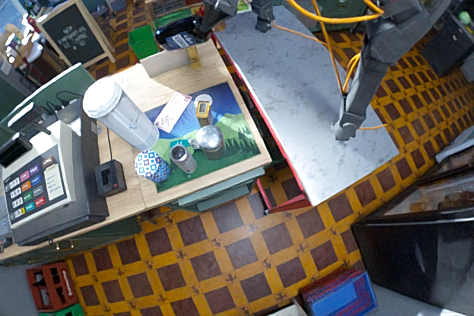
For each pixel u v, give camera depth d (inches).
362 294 42.55
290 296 50.62
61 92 21.91
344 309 42.58
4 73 45.29
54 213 17.72
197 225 57.17
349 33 83.66
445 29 58.17
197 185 23.06
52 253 34.77
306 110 23.78
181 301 50.17
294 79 25.23
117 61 77.61
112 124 16.81
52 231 17.35
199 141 20.05
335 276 47.70
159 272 52.73
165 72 28.17
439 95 74.09
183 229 56.78
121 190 22.05
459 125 68.86
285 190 60.19
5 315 21.22
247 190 55.64
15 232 16.57
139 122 19.69
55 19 45.39
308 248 54.90
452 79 79.52
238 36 27.86
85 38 60.13
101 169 21.35
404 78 75.74
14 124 13.20
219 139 20.04
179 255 54.45
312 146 22.36
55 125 18.49
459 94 75.97
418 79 76.35
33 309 33.55
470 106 73.85
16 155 16.64
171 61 26.65
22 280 35.57
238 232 56.61
